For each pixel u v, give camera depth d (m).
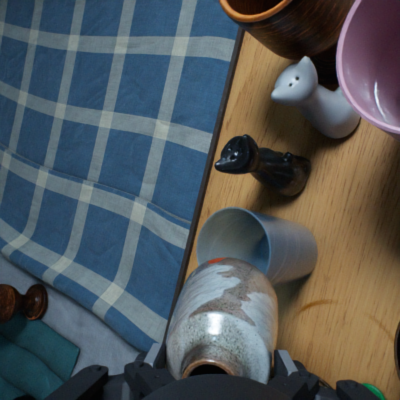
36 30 1.052
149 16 0.820
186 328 0.235
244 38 0.484
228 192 0.476
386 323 0.368
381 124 0.229
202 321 0.233
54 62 0.998
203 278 0.278
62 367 0.874
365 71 0.278
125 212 0.798
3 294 0.860
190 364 0.216
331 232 0.401
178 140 0.736
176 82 0.761
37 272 0.875
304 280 0.413
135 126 0.817
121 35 0.865
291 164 0.397
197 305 0.243
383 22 0.271
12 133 1.079
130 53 0.844
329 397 0.189
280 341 0.422
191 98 0.726
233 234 0.466
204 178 0.491
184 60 0.754
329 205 0.405
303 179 0.409
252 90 0.470
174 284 0.708
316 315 0.403
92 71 0.912
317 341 0.400
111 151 0.852
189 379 0.118
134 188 0.801
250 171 0.361
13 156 1.052
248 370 0.227
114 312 0.742
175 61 0.768
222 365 0.212
